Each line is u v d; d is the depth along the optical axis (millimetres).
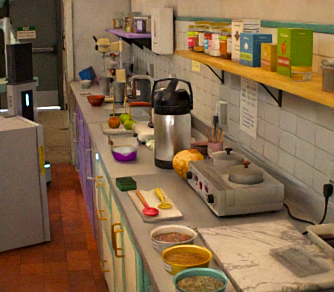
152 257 1623
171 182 2331
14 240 3770
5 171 3645
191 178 2214
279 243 1636
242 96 2591
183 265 1472
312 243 1628
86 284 3315
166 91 2462
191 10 3401
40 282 3331
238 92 2651
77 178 5449
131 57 5753
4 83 4621
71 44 5594
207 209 2012
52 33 9113
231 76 2734
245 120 2573
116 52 5726
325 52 1788
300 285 1377
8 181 3670
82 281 3353
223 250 1598
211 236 1700
